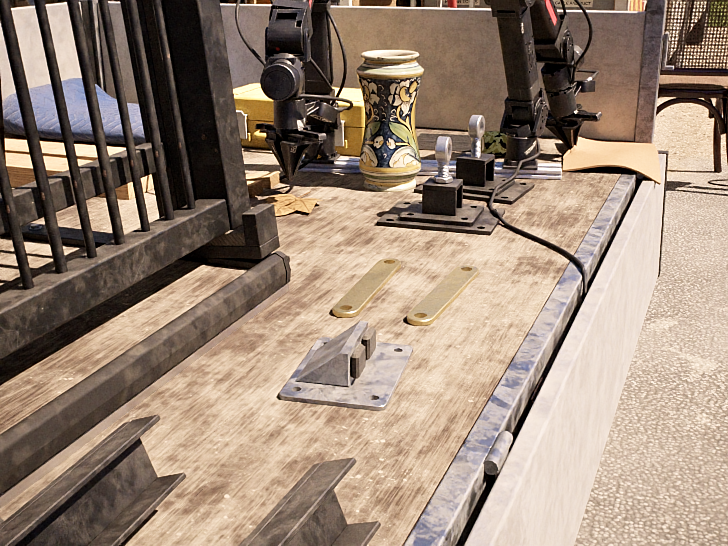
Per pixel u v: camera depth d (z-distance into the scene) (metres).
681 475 1.943
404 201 1.718
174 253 1.269
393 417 0.970
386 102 1.754
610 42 2.152
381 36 2.358
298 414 0.979
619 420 2.163
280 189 1.839
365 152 1.809
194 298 1.294
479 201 1.741
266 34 1.619
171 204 1.291
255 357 1.112
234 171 1.399
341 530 0.730
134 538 0.781
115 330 1.193
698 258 3.218
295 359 1.105
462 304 1.262
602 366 1.374
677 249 3.310
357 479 0.861
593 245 1.491
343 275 1.374
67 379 1.062
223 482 0.859
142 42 1.223
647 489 1.896
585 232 1.555
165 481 0.788
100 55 2.694
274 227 1.414
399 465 0.883
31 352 1.132
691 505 1.841
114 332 1.187
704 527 1.773
